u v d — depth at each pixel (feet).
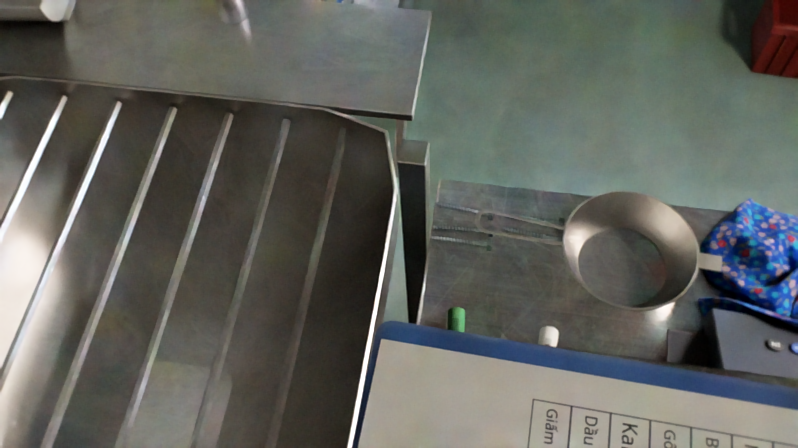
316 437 3.052
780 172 6.808
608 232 3.448
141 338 3.977
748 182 6.771
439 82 7.480
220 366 2.792
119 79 3.394
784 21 7.462
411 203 3.707
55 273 3.768
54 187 3.728
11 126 3.634
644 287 3.308
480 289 3.337
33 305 2.942
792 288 3.144
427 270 3.393
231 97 3.290
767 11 7.207
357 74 3.350
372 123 7.270
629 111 7.210
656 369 1.208
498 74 7.498
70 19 3.588
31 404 3.556
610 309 3.265
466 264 3.400
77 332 3.792
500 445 1.158
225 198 3.640
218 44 3.471
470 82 7.464
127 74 3.406
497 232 3.252
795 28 6.769
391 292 6.396
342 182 3.488
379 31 3.468
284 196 3.588
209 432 3.818
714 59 7.474
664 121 7.136
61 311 3.757
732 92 7.267
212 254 3.755
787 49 7.030
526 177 6.898
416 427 1.177
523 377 1.209
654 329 3.212
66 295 3.791
